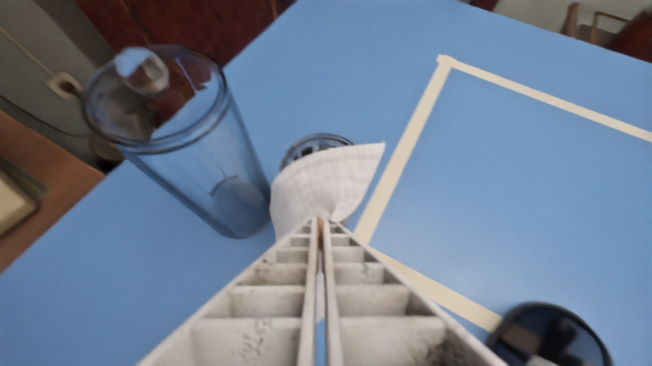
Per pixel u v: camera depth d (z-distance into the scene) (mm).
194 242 269
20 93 857
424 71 397
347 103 363
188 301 244
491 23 458
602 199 309
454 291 257
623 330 247
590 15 792
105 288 247
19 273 250
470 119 357
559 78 401
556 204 304
